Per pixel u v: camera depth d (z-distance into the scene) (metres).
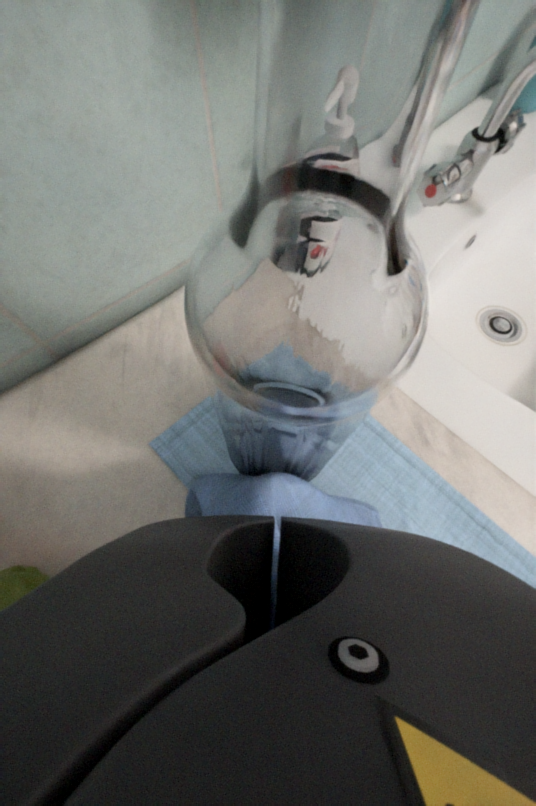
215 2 0.228
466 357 0.536
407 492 0.276
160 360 0.312
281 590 0.082
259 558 0.077
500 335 0.559
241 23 0.246
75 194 0.236
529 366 0.536
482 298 0.591
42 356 0.302
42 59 0.190
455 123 0.561
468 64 0.509
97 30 0.197
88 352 0.310
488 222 0.528
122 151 0.239
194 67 0.240
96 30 0.197
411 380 0.357
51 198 0.228
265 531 0.080
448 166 0.411
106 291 0.302
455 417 0.343
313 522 0.083
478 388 0.359
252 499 0.143
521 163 0.527
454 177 0.416
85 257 0.268
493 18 0.482
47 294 0.267
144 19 0.208
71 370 0.302
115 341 0.317
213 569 0.053
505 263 0.625
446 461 0.291
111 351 0.313
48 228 0.238
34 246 0.239
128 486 0.264
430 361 0.369
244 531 0.070
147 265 0.314
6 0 0.173
